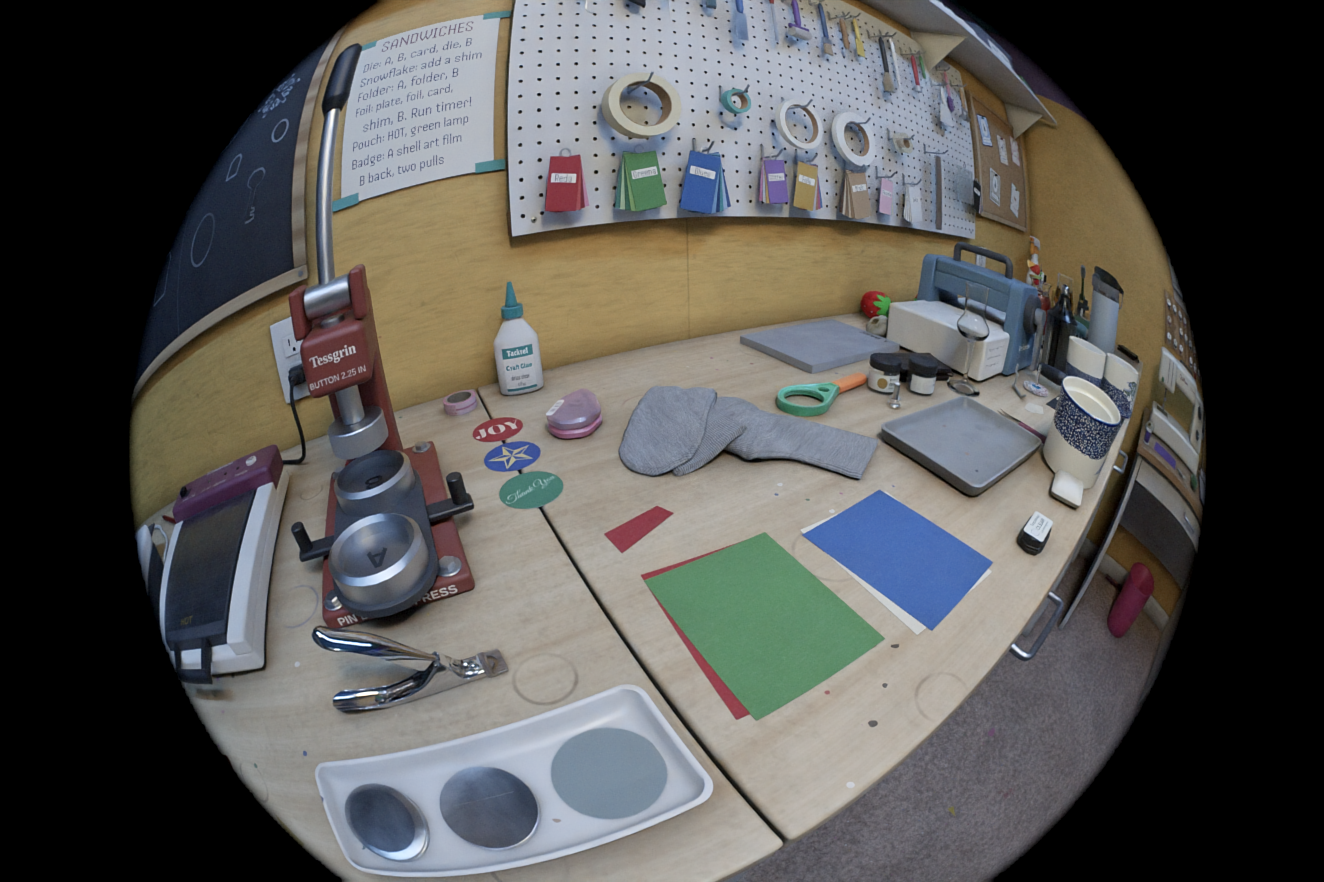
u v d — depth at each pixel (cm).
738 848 16.8
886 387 59.2
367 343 31.4
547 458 48.5
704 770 19.8
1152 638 83.9
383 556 30.0
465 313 60.4
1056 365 73.5
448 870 12.9
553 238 61.7
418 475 40.6
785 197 69.8
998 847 52.3
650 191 59.5
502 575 34.4
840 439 48.8
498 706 24.6
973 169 94.9
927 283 77.4
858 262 91.1
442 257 55.2
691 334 79.7
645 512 40.7
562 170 52.7
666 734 21.9
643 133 52.6
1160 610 87.3
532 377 61.7
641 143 58.2
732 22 51.9
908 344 74.0
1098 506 126.0
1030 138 105.7
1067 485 37.3
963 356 64.6
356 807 15.0
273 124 28.0
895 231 92.8
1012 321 63.3
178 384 36.2
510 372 60.3
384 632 28.6
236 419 46.0
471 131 48.1
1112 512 125.6
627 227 66.1
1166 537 89.8
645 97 54.6
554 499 42.5
